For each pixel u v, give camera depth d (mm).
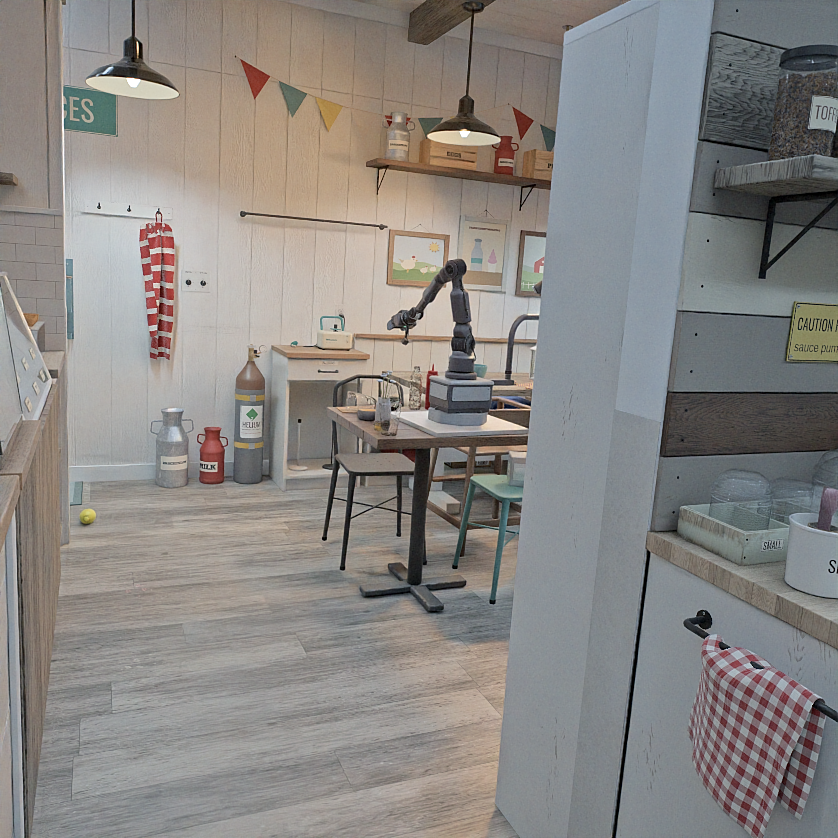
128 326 4482
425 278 5152
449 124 4079
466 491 3688
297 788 1952
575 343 1600
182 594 3063
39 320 3304
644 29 1392
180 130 4398
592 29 1537
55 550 2585
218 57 4406
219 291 4649
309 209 4771
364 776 2016
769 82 1260
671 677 1308
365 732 2212
